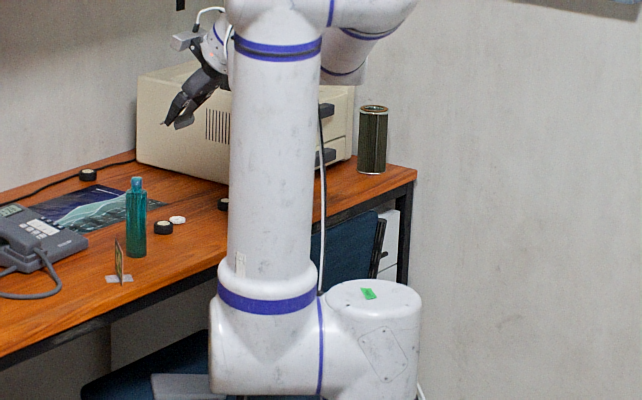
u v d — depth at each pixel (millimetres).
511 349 3784
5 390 3648
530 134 3624
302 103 2403
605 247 3581
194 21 3951
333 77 2883
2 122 3466
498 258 3748
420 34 3727
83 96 3669
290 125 2407
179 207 3447
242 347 2555
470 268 3798
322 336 2571
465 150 3731
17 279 3006
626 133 3487
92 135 3724
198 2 3949
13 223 3072
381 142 3710
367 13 2343
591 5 3464
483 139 3697
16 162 3529
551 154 3605
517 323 3759
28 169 3566
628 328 3594
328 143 3714
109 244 3210
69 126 3651
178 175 3663
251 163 2436
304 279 2541
